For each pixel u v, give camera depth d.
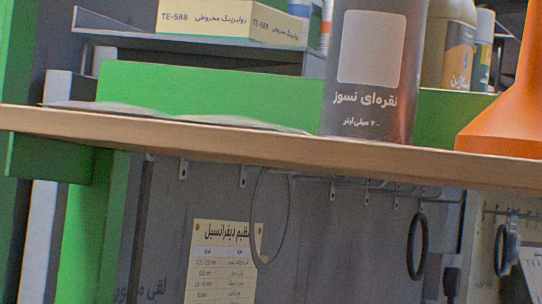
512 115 0.879
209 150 0.885
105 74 1.077
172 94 1.057
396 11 0.921
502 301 3.198
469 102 0.979
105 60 1.078
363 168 0.850
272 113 1.029
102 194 1.042
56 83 1.187
